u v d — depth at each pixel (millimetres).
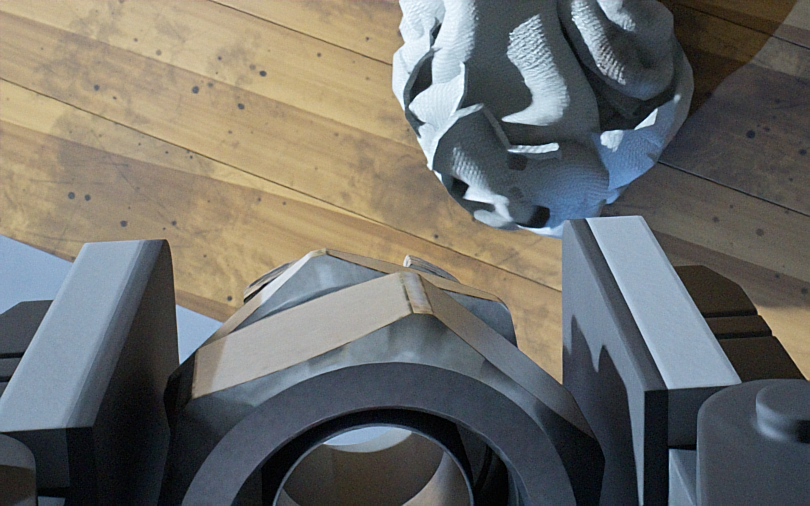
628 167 368
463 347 98
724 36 392
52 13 421
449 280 118
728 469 79
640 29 369
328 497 122
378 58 406
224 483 95
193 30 415
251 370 97
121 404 97
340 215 405
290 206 407
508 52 365
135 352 103
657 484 92
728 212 389
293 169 408
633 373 94
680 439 91
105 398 91
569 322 124
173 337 123
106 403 91
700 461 80
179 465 95
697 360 95
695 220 390
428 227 401
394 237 402
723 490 76
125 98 416
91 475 87
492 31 365
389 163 404
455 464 112
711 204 390
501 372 99
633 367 94
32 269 1325
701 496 76
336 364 96
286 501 114
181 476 95
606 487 107
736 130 390
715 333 109
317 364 96
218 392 95
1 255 1331
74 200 417
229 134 411
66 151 418
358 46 407
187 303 410
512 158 363
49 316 103
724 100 391
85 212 416
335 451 131
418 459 124
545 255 396
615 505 103
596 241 117
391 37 406
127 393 99
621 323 101
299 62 409
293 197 407
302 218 407
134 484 101
